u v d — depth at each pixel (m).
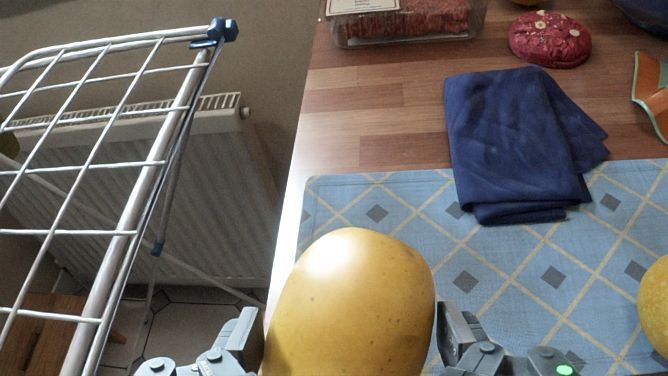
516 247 0.294
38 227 1.063
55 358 1.007
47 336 1.054
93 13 0.680
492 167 0.327
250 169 0.821
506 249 0.294
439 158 0.364
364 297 0.159
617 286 0.260
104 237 1.061
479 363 0.128
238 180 0.847
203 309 1.320
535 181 0.312
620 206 0.299
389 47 0.485
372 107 0.420
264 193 0.876
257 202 0.903
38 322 1.087
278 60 0.735
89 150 0.823
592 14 0.478
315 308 0.164
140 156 0.817
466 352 0.135
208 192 0.884
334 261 0.170
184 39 0.540
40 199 0.962
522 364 0.133
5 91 0.821
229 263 1.100
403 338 0.158
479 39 0.471
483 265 0.289
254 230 0.982
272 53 0.725
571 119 0.355
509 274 0.281
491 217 0.306
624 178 0.315
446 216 0.321
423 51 0.470
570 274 0.273
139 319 1.326
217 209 0.925
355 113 0.418
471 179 0.322
